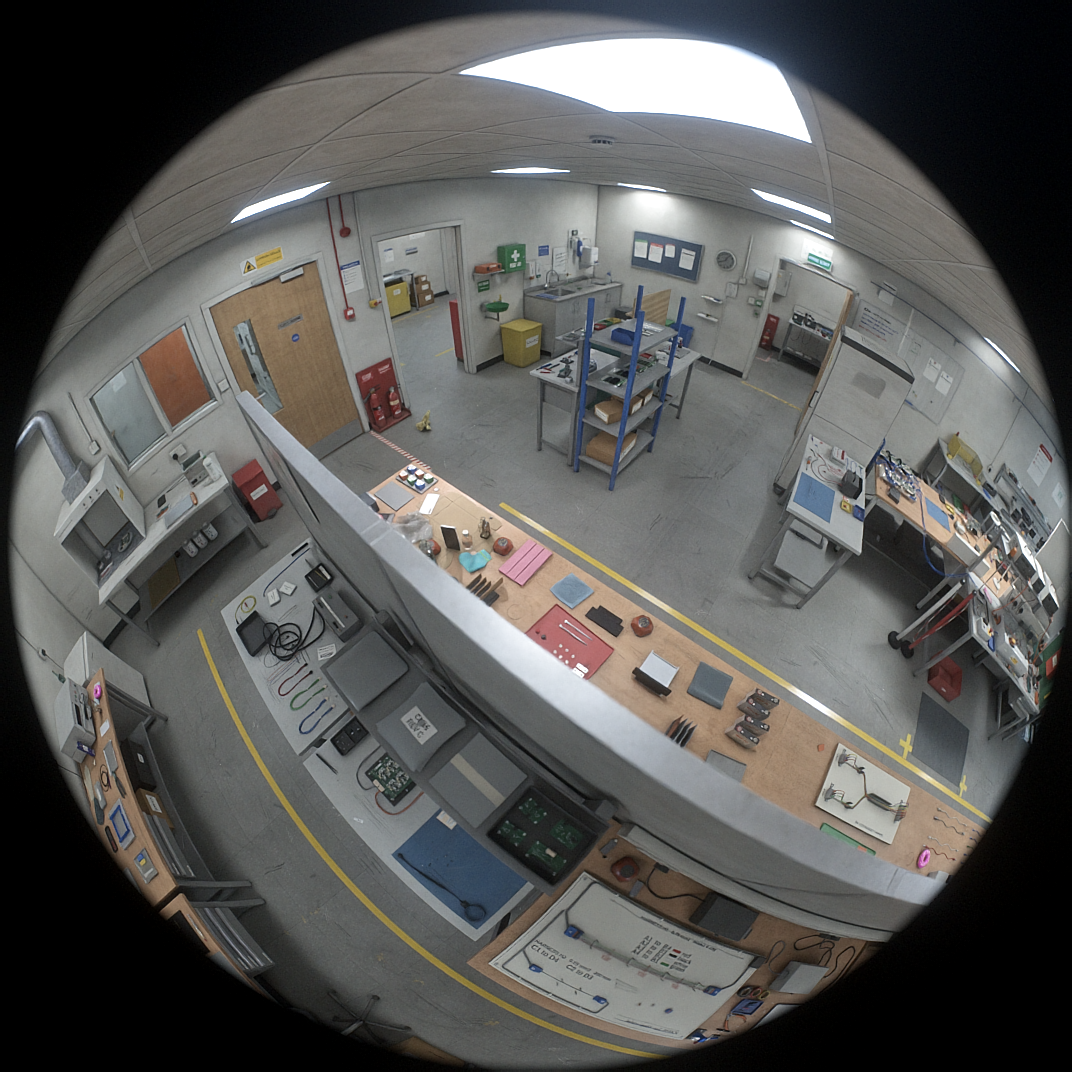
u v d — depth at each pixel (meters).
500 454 3.620
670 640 1.492
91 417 1.310
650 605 2.569
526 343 4.627
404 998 0.850
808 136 0.306
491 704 0.972
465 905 0.844
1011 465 2.155
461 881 0.910
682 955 0.673
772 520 3.107
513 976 0.655
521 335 4.480
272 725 1.919
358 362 3.374
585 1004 0.558
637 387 2.669
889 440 3.812
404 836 1.001
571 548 2.888
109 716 1.018
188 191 0.338
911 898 0.171
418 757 0.831
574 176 2.984
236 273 1.863
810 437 2.649
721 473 3.503
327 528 1.071
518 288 4.460
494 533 1.852
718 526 3.049
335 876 1.368
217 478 2.266
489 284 4.066
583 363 2.618
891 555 2.505
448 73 0.277
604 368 2.866
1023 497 2.088
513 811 0.772
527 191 3.474
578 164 1.882
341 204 2.156
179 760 1.587
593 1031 0.722
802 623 2.432
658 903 0.845
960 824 0.594
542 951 0.731
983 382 2.095
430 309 6.970
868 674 2.105
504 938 0.774
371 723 0.900
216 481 2.266
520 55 0.228
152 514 2.059
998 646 1.219
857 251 2.583
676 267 4.491
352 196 2.171
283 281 2.258
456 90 0.380
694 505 3.204
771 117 0.297
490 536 1.839
